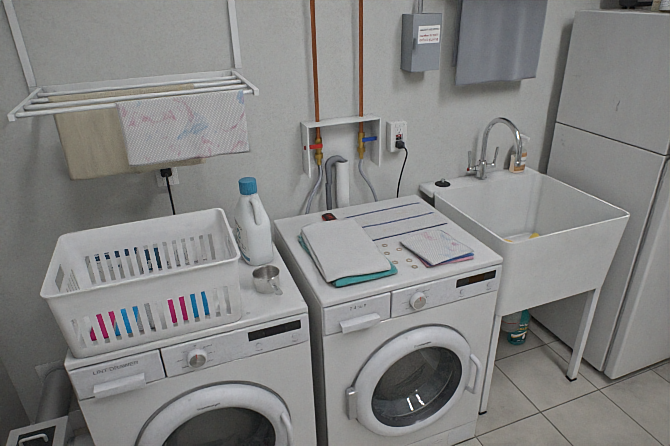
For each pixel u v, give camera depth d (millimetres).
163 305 1141
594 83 1897
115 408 1220
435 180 2114
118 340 1142
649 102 1693
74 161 1366
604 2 2039
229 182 1778
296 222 1770
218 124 1291
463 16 1734
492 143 2141
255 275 1386
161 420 1248
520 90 2074
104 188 1627
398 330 1469
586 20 1877
